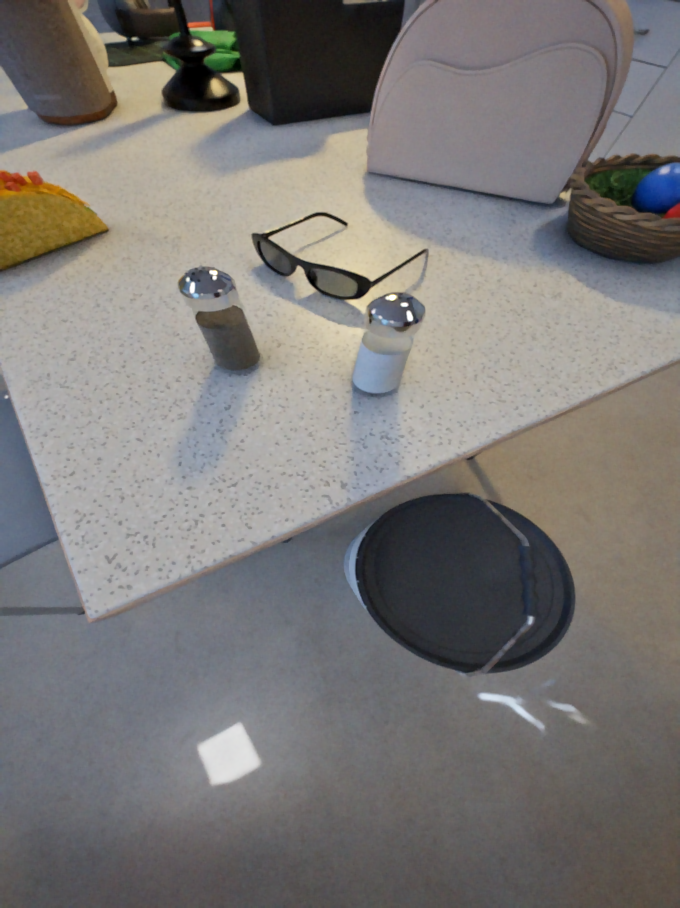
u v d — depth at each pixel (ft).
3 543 1.476
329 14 1.367
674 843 2.026
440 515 1.765
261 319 0.934
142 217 1.203
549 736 2.274
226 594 2.706
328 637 2.559
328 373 0.835
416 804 2.104
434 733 2.278
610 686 2.416
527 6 0.872
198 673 2.439
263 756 2.213
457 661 1.434
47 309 0.949
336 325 0.923
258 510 0.655
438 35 0.976
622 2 0.876
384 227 1.179
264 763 2.196
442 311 0.956
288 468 0.701
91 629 2.576
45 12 1.321
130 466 0.701
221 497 0.668
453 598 1.564
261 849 2.003
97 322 0.923
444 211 1.238
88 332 0.903
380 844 2.016
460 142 1.172
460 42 0.972
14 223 0.952
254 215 1.215
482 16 0.914
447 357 0.865
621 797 2.126
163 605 2.663
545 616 1.528
